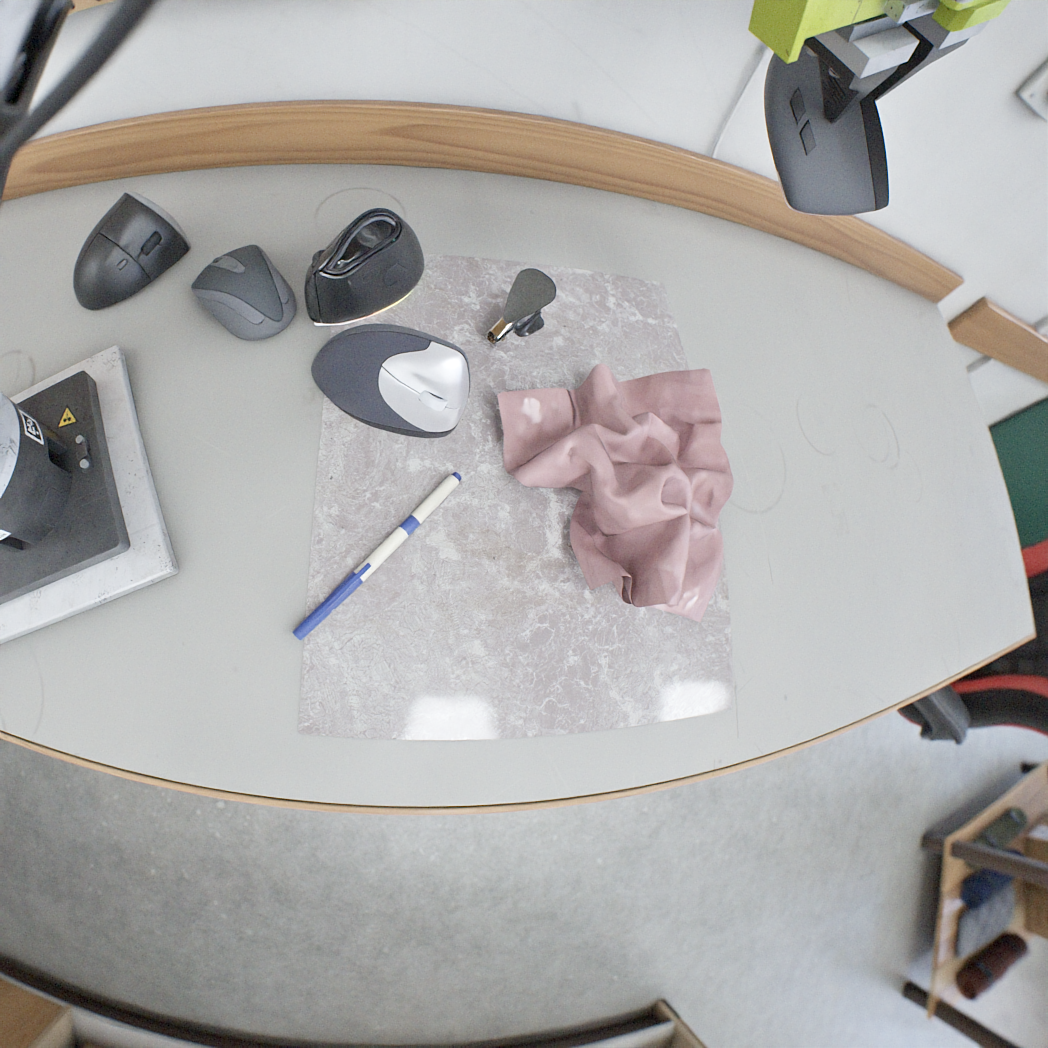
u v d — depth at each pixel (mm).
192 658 273
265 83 362
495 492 311
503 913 830
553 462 274
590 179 420
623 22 268
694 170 378
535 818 929
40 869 831
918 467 312
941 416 337
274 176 431
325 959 786
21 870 821
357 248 310
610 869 856
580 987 709
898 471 311
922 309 405
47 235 415
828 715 237
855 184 142
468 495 310
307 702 263
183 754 250
